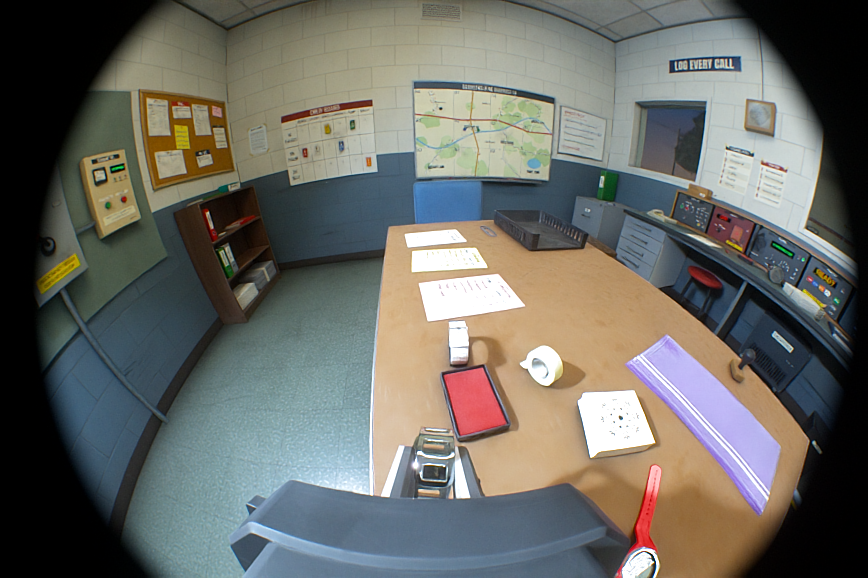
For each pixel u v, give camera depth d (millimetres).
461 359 314
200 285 1234
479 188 1305
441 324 429
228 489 529
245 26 788
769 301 692
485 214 2456
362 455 805
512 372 330
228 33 754
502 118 1882
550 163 2202
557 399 283
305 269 2327
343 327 1515
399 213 2287
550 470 202
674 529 97
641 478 165
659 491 143
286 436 825
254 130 1467
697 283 1393
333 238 2283
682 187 1399
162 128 610
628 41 1184
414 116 1762
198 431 704
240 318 1488
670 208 1598
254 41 935
